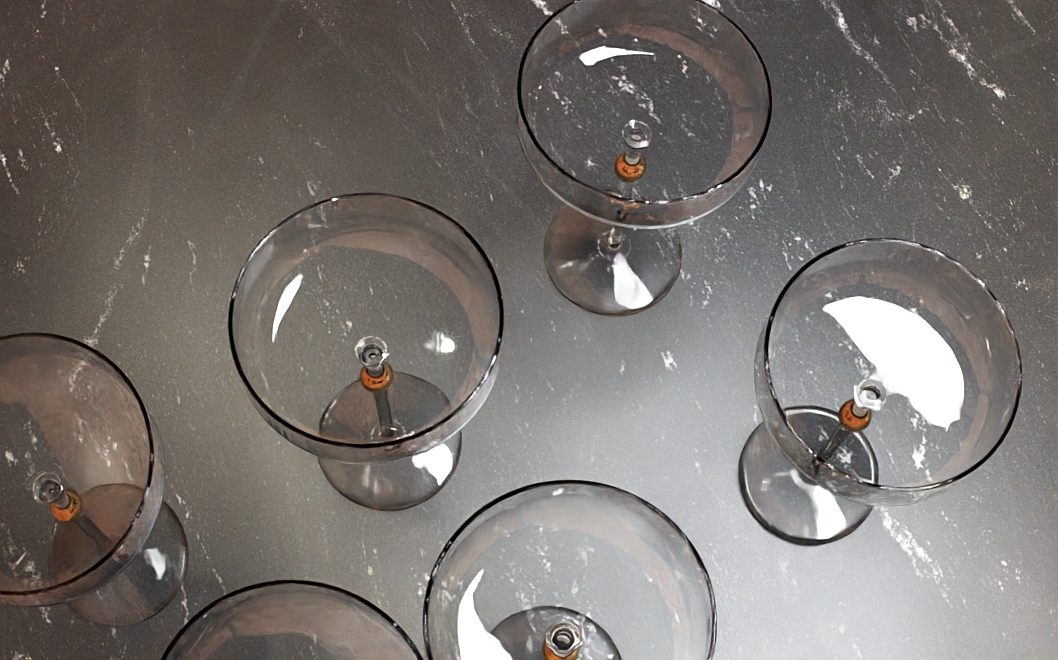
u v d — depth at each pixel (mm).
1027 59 800
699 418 719
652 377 726
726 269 748
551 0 805
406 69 787
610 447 713
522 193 761
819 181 767
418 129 773
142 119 773
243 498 700
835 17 805
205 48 790
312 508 699
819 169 770
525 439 713
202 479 703
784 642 679
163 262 743
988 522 702
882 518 702
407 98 780
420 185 762
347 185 761
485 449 711
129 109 775
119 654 670
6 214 752
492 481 706
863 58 796
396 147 769
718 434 716
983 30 806
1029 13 812
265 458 707
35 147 767
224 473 704
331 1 802
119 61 786
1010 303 744
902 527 700
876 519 702
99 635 673
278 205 756
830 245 754
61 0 801
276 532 694
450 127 774
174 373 722
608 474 708
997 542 698
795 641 680
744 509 703
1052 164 775
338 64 787
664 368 728
